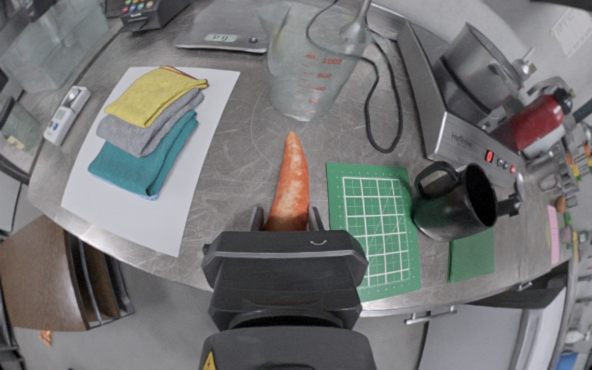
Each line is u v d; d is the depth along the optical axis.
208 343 0.064
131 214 0.201
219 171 0.240
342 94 0.314
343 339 0.062
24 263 0.330
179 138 0.224
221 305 0.086
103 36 0.310
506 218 0.298
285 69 0.316
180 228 0.208
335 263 0.116
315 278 0.106
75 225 0.175
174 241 0.202
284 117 0.280
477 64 0.235
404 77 0.369
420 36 0.334
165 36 0.318
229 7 0.348
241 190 0.236
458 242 0.251
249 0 0.371
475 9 0.287
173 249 0.199
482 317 0.592
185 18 0.349
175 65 0.290
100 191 0.200
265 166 0.251
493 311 0.543
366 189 0.258
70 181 0.191
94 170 0.181
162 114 0.212
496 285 0.240
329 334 0.062
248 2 0.366
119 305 0.772
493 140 0.263
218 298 0.090
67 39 0.188
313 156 0.266
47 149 0.193
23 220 0.661
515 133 0.310
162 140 0.222
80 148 0.211
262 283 0.102
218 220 0.220
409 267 0.230
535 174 0.350
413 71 0.342
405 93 0.349
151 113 0.201
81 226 0.178
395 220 0.250
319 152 0.269
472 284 0.236
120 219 0.195
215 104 0.270
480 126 0.258
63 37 0.174
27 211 0.706
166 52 0.300
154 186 0.201
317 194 0.249
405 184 0.271
